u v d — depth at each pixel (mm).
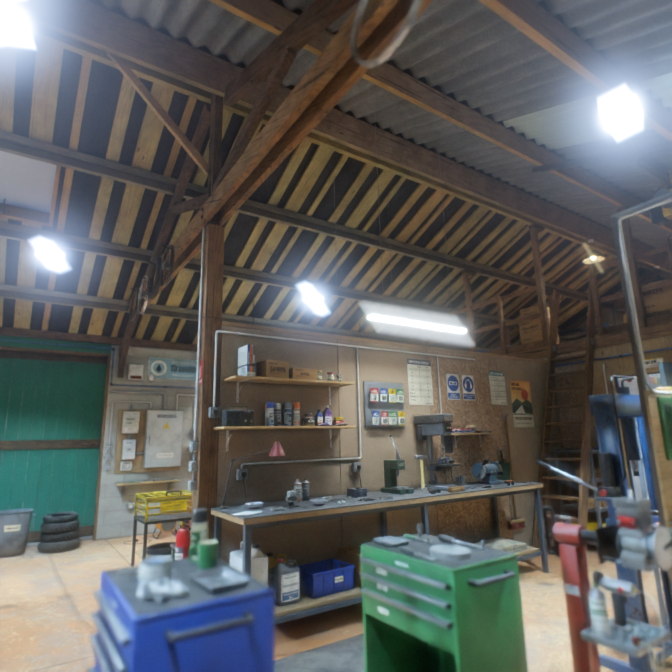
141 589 1492
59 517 6356
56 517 6347
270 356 4225
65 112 4634
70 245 5787
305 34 2969
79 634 3518
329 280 7852
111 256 6076
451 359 5542
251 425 3781
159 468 7657
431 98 4178
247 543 3159
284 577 3406
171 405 7969
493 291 9355
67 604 4193
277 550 3917
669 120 3919
